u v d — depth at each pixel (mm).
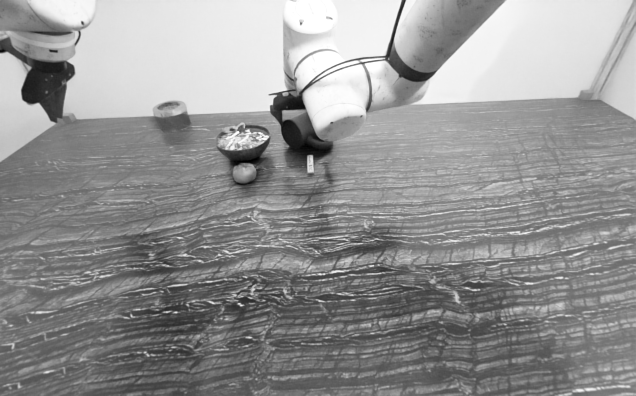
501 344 457
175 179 821
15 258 628
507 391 410
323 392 418
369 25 968
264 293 541
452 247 603
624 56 998
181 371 446
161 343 479
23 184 832
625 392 403
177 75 1055
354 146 915
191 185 797
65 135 1049
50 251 639
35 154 957
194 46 1000
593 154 831
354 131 610
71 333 498
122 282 571
